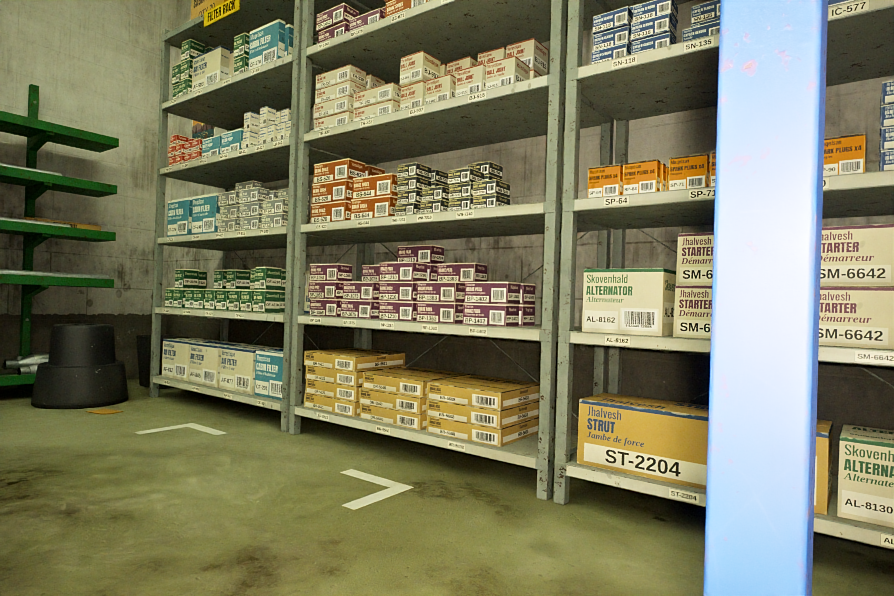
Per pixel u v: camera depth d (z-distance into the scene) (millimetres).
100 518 1411
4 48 3138
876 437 1251
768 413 244
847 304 1250
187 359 2930
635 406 1523
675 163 1480
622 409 1539
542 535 1391
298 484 1716
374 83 2336
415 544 1317
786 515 239
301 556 1238
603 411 1571
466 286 1873
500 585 1137
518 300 1831
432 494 1664
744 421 249
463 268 2004
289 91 2752
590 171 1620
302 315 2324
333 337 2867
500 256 2280
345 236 2431
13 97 3176
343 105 2236
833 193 1269
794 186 240
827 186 1246
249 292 2598
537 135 2155
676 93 1695
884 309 1211
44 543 1262
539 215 1706
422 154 2484
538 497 1656
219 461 1930
